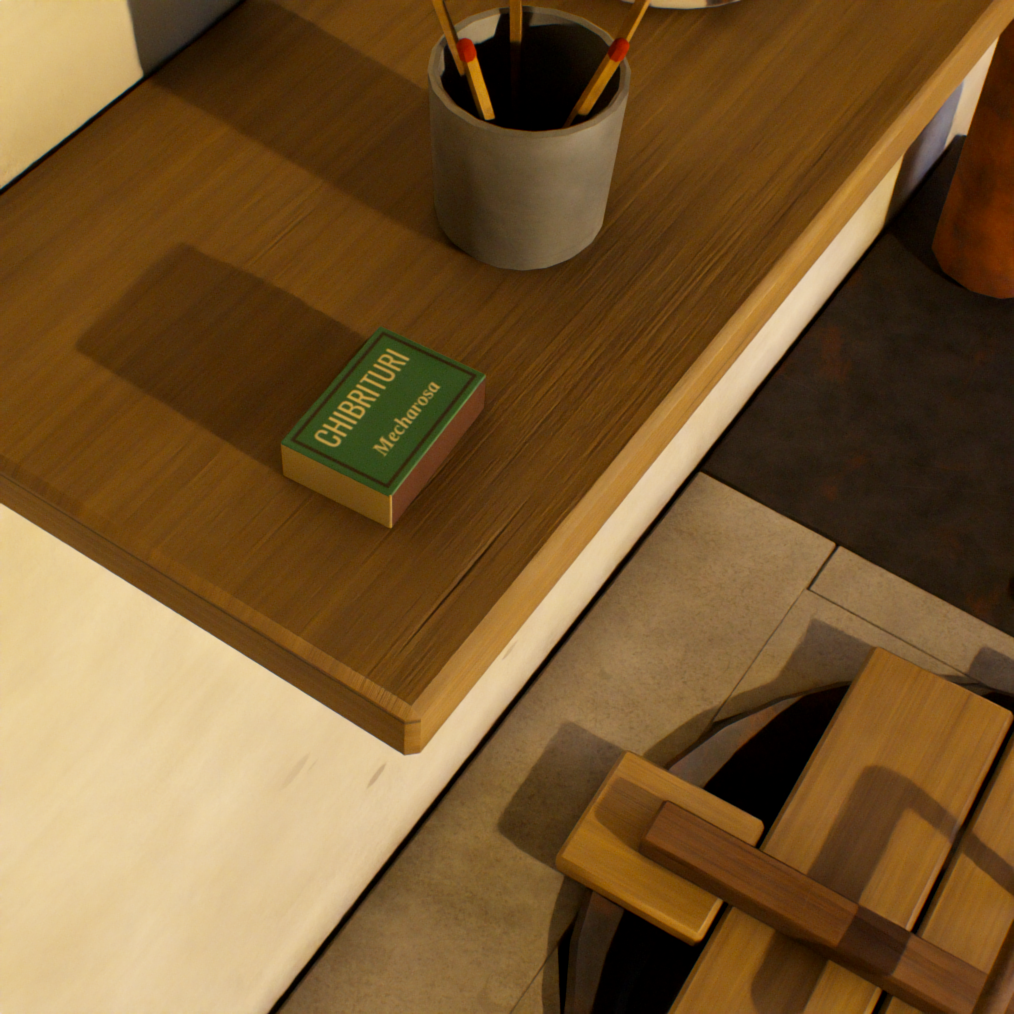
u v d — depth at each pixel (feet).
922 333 5.400
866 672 4.540
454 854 4.295
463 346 1.778
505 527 1.644
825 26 2.108
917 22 2.119
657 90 2.026
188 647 2.799
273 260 1.839
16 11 1.780
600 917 4.196
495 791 4.402
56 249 1.835
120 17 1.922
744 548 4.883
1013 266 5.347
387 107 1.990
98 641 2.540
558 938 4.177
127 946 3.167
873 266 5.564
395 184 1.915
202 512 1.640
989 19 2.140
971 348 5.370
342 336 1.779
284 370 1.749
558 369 1.764
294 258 1.842
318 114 1.978
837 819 4.285
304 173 1.920
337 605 1.584
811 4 2.132
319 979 4.093
